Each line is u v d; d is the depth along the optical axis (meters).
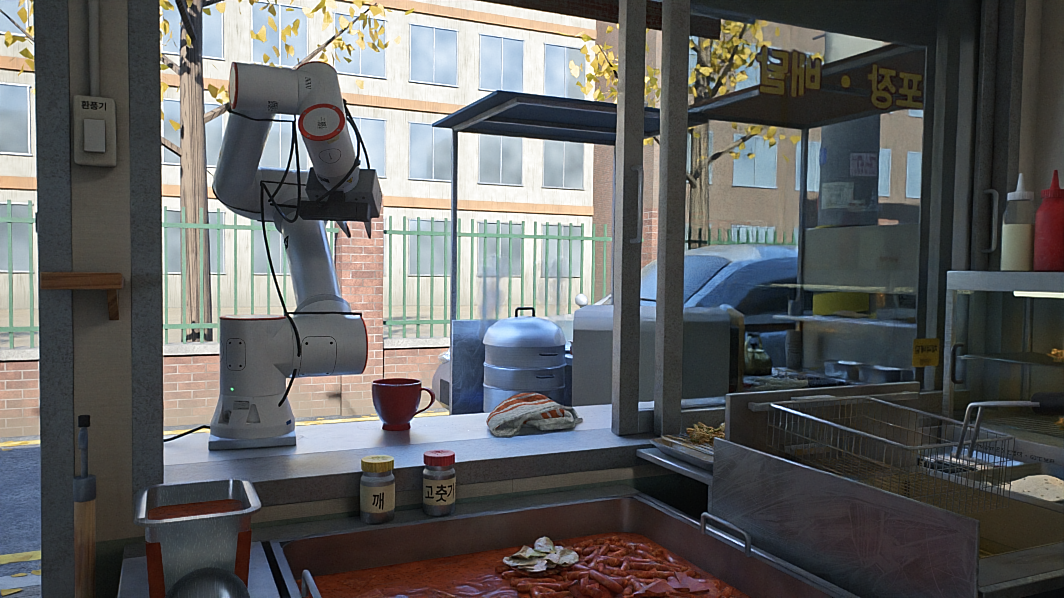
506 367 3.302
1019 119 1.883
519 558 1.187
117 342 1.110
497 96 2.979
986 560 0.965
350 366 1.514
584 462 1.431
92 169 1.088
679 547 1.253
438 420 1.684
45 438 1.078
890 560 0.960
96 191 1.092
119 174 1.102
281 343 1.441
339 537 1.167
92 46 1.069
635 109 1.532
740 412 1.261
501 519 1.275
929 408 1.855
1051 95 1.882
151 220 1.120
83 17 1.076
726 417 1.260
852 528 1.012
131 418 1.122
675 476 1.519
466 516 1.256
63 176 1.073
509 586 1.128
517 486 1.379
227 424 1.410
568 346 3.891
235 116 1.418
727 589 1.106
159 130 1.119
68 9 1.069
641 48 1.531
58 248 1.074
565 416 1.615
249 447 1.408
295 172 1.743
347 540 1.172
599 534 1.352
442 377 5.515
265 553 1.145
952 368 1.724
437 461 1.254
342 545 1.169
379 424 1.634
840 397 1.324
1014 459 1.631
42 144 1.061
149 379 1.128
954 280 1.750
